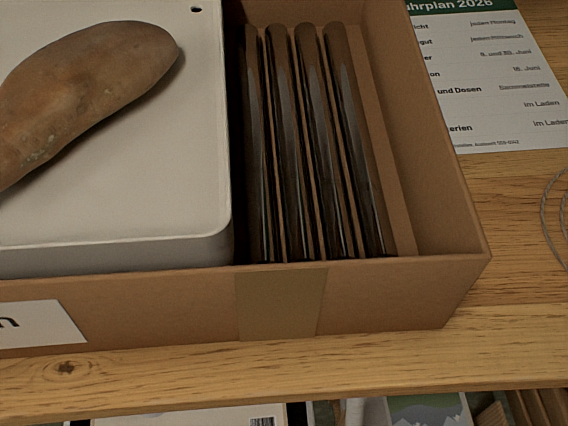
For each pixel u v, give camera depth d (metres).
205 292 0.288
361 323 0.339
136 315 0.304
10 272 0.297
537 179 0.431
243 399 0.334
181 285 0.279
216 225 0.338
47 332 0.312
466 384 0.340
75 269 0.300
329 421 1.151
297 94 0.476
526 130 0.460
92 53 0.349
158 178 0.358
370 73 0.493
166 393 0.330
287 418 0.683
